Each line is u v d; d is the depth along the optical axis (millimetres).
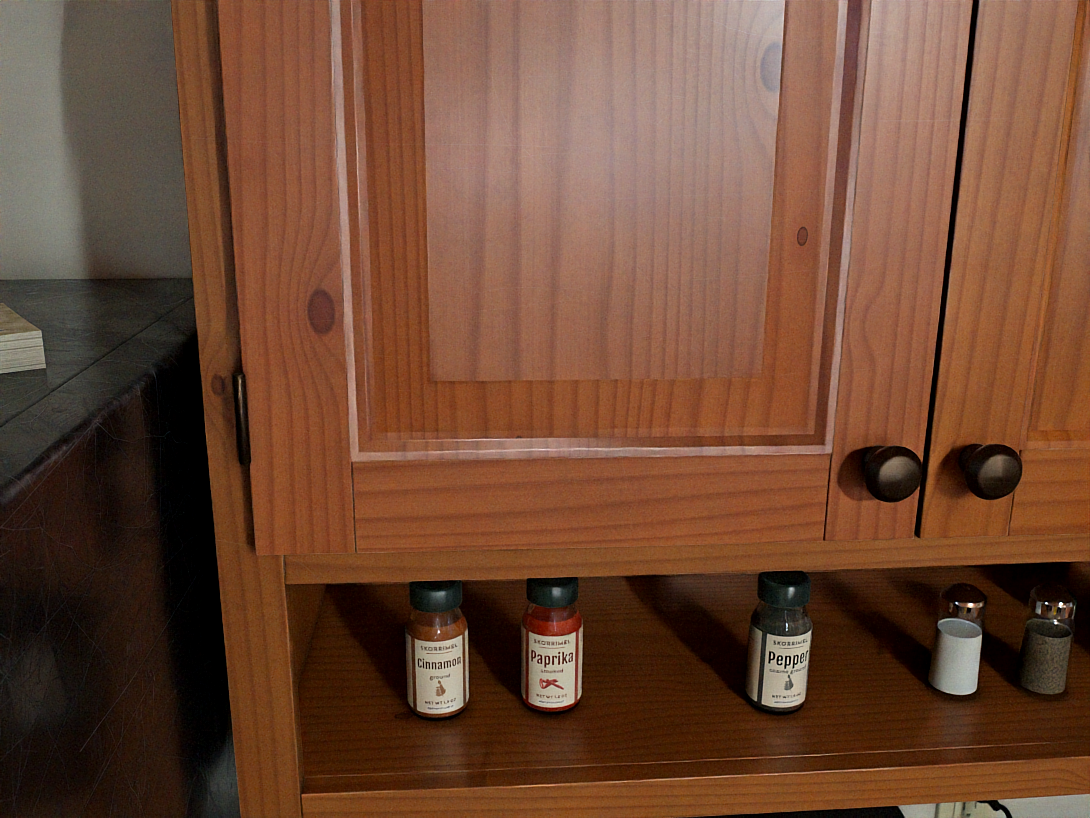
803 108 558
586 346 581
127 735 501
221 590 623
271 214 546
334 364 571
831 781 698
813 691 793
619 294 575
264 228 547
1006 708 771
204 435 660
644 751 716
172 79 839
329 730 737
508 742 725
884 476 583
